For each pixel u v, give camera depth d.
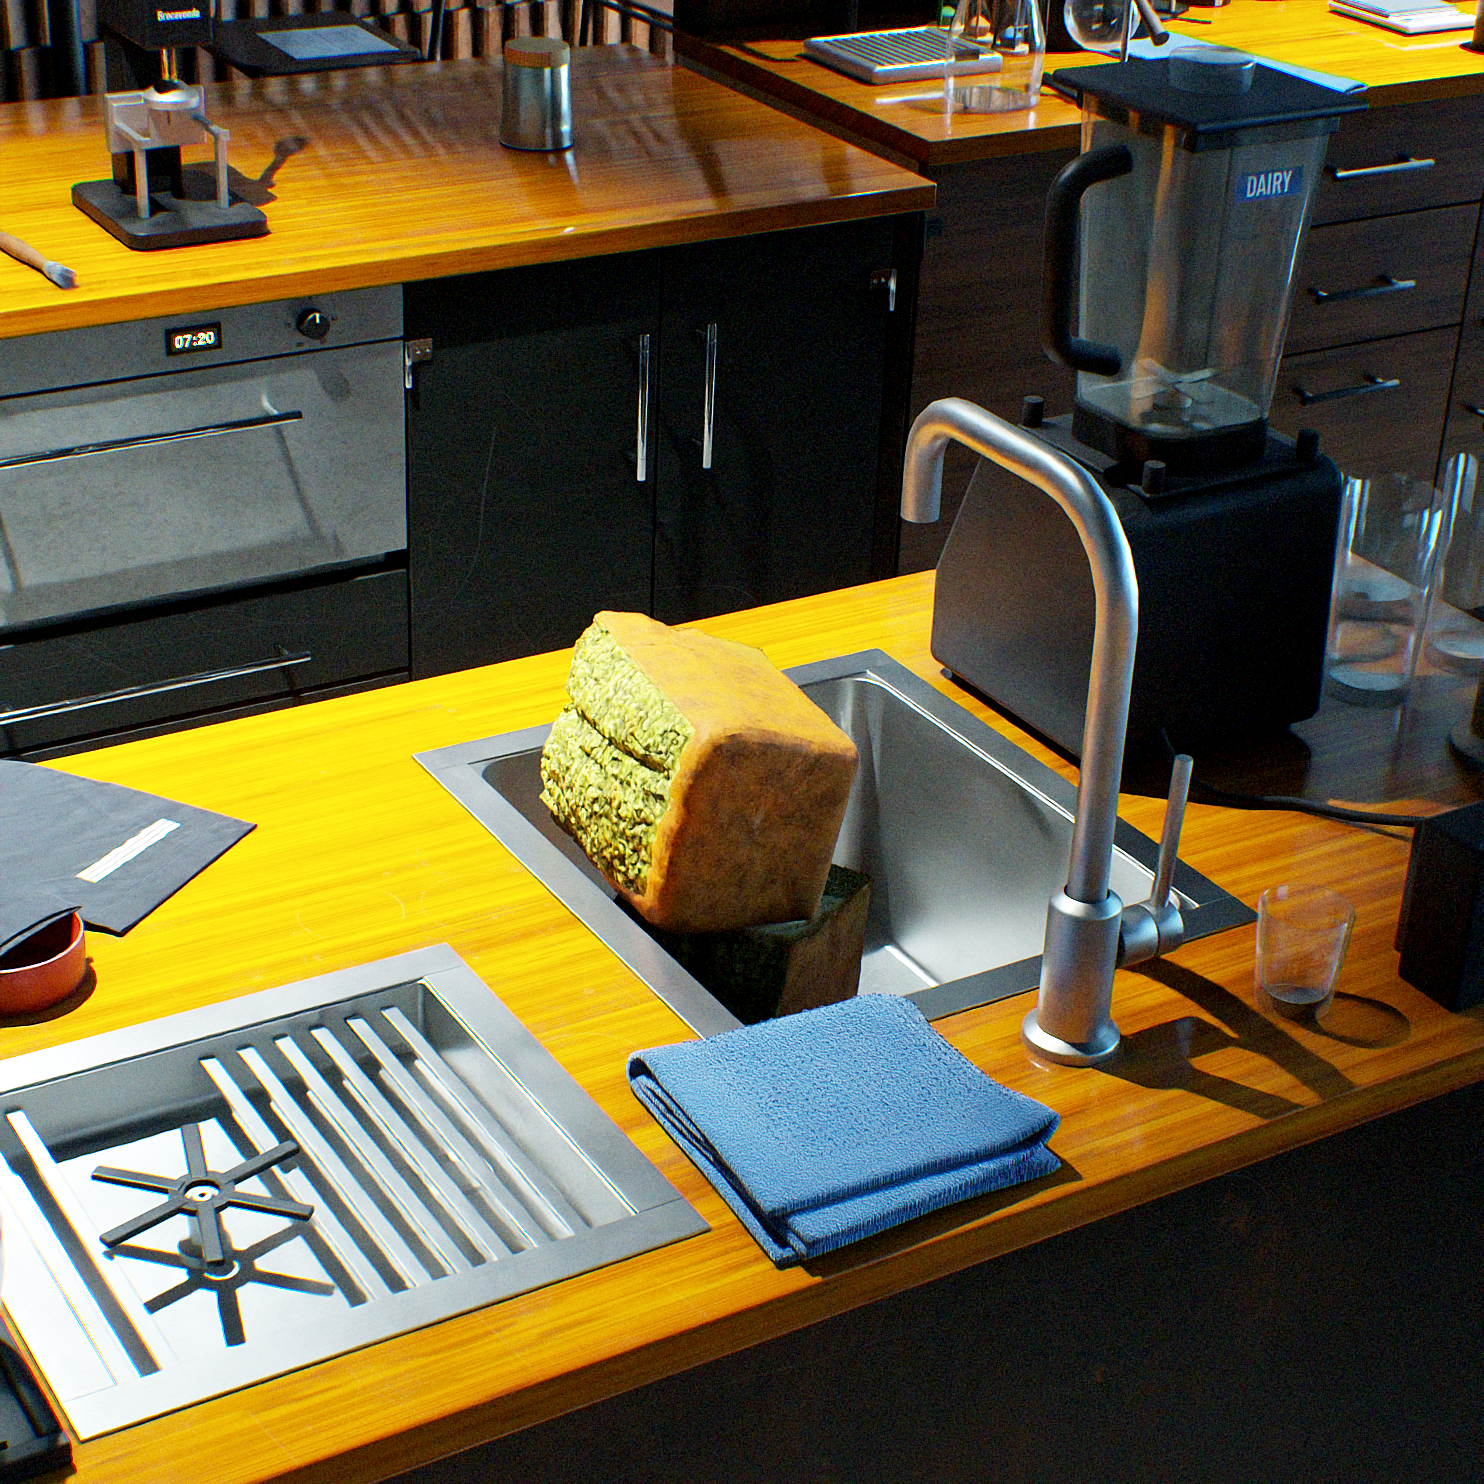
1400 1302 1.591
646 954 1.517
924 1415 1.405
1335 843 1.664
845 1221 1.287
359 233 2.865
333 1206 1.372
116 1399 1.181
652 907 1.535
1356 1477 1.645
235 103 3.302
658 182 3.077
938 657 1.837
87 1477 1.141
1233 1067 1.445
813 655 1.868
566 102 3.161
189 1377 1.195
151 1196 1.374
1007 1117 1.354
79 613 2.827
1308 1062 1.452
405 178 3.050
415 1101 1.405
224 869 1.584
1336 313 3.691
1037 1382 1.443
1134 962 1.447
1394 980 1.528
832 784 1.549
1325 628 1.762
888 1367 1.374
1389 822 1.668
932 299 3.324
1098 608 1.345
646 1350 1.233
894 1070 1.394
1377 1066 1.451
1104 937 1.415
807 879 1.569
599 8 6.276
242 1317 1.295
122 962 1.492
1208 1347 1.510
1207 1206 1.456
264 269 2.747
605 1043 1.441
